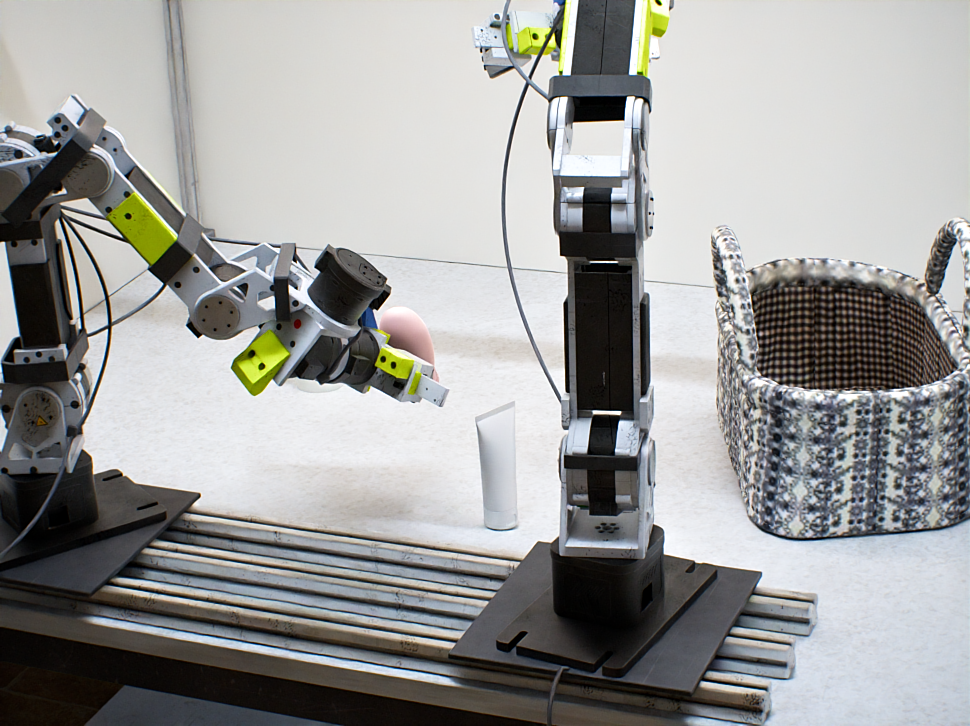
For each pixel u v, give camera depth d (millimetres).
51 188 2113
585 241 1943
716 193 2876
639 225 1951
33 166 2117
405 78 2976
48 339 2180
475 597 2141
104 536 2263
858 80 2749
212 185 3149
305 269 2235
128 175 2174
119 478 2371
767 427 2265
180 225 2176
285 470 2481
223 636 2143
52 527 2254
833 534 2270
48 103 2809
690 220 2904
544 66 2897
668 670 1985
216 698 2174
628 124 1904
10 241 2146
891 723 1952
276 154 3092
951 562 2216
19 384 2204
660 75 2843
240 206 3145
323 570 2199
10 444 2221
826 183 2816
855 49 2736
